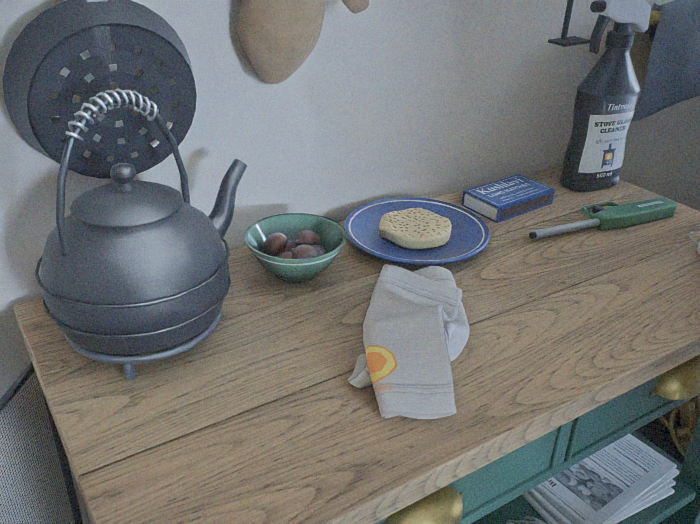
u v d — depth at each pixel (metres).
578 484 0.950
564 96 1.040
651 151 1.233
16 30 0.604
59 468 0.777
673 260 0.815
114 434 0.537
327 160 0.848
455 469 0.530
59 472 0.830
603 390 0.611
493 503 0.638
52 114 0.590
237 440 0.535
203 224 0.607
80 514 0.830
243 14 0.679
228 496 0.487
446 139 0.944
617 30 0.902
